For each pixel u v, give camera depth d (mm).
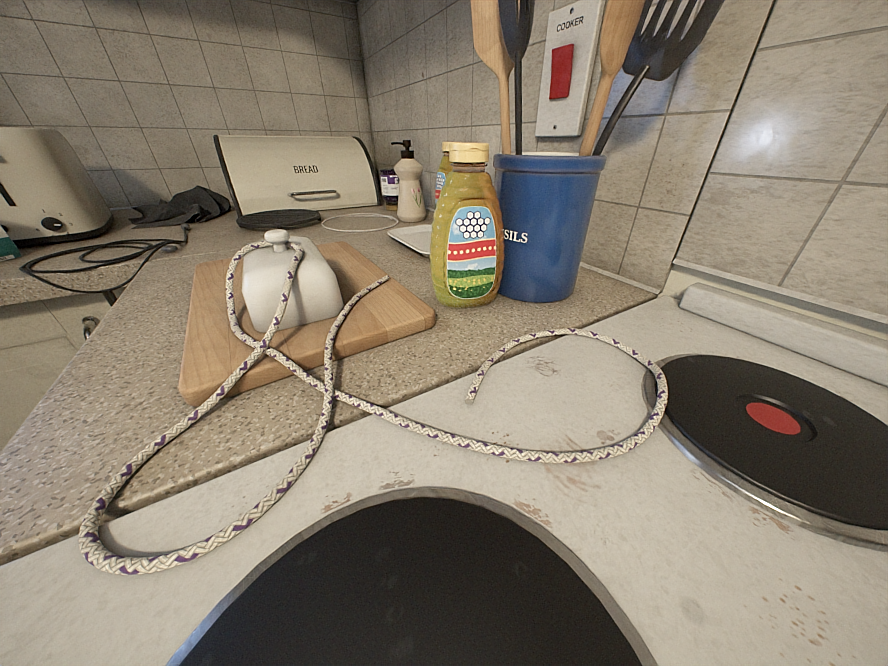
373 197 927
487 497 171
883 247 246
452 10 592
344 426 213
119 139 818
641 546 150
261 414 224
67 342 534
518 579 132
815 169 265
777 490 167
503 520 153
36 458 192
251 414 224
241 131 936
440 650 114
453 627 119
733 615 128
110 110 789
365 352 290
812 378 258
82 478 181
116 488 172
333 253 487
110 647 119
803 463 181
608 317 366
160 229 683
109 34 738
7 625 125
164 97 826
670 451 197
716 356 271
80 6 701
